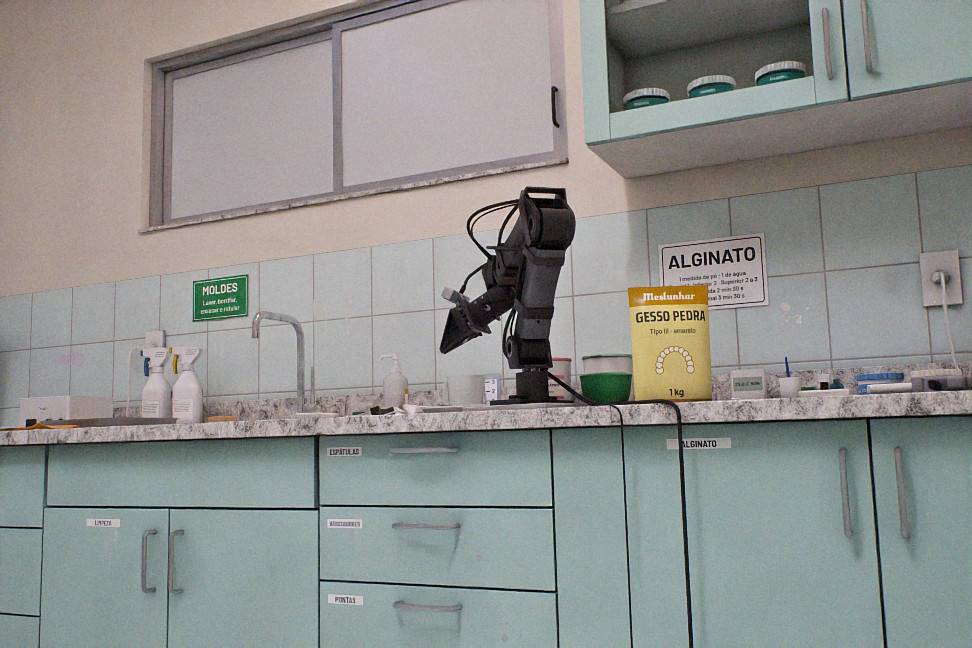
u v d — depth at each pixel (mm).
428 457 1747
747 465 1488
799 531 1443
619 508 1574
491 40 2503
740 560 1478
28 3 3303
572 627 1589
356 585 1788
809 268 2022
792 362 2018
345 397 2498
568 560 1605
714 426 1517
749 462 1487
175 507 2083
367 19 2684
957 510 1351
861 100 1735
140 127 2990
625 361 2041
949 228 1908
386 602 1755
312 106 2784
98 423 2360
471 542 1690
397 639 1737
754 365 2053
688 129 1874
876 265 1962
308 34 2809
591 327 2231
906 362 1918
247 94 2904
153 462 2051
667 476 1543
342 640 1790
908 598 1367
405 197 2513
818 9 1766
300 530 1859
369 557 1782
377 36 2672
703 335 1634
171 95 3039
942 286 1801
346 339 2542
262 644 1872
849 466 1421
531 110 2428
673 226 2166
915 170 1955
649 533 1547
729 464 1501
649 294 1663
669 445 1547
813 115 1810
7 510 2244
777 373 2008
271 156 2835
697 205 2146
